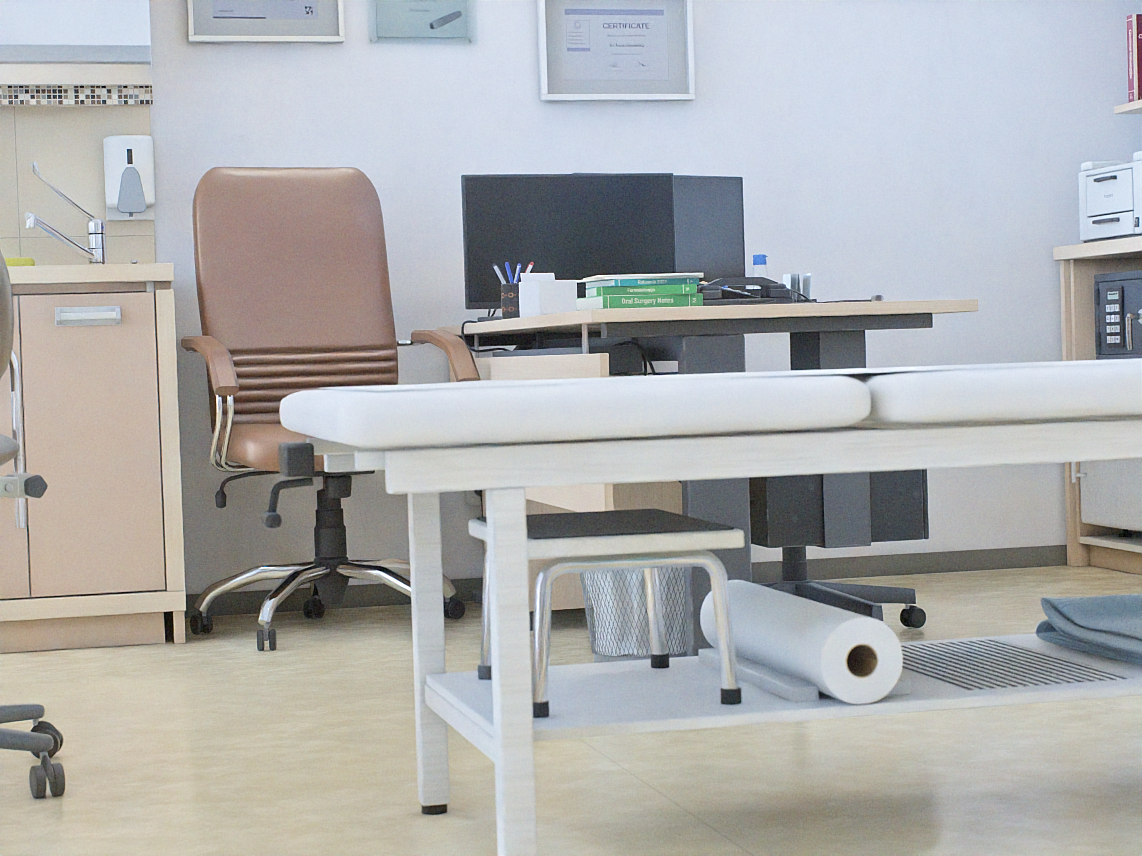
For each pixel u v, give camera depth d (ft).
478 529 9.665
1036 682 9.223
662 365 19.455
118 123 18.227
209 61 18.423
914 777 10.629
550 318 14.529
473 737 8.953
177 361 18.417
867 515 14.395
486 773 11.082
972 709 12.553
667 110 19.410
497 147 19.043
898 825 9.577
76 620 16.614
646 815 9.949
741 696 8.950
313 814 10.211
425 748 10.084
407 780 10.965
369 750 11.849
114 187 17.928
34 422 16.392
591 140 19.247
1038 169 20.295
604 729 8.537
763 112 19.629
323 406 8.524
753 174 19.620
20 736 10.882
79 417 16.471
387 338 17.874
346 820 10.053
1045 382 8.715
